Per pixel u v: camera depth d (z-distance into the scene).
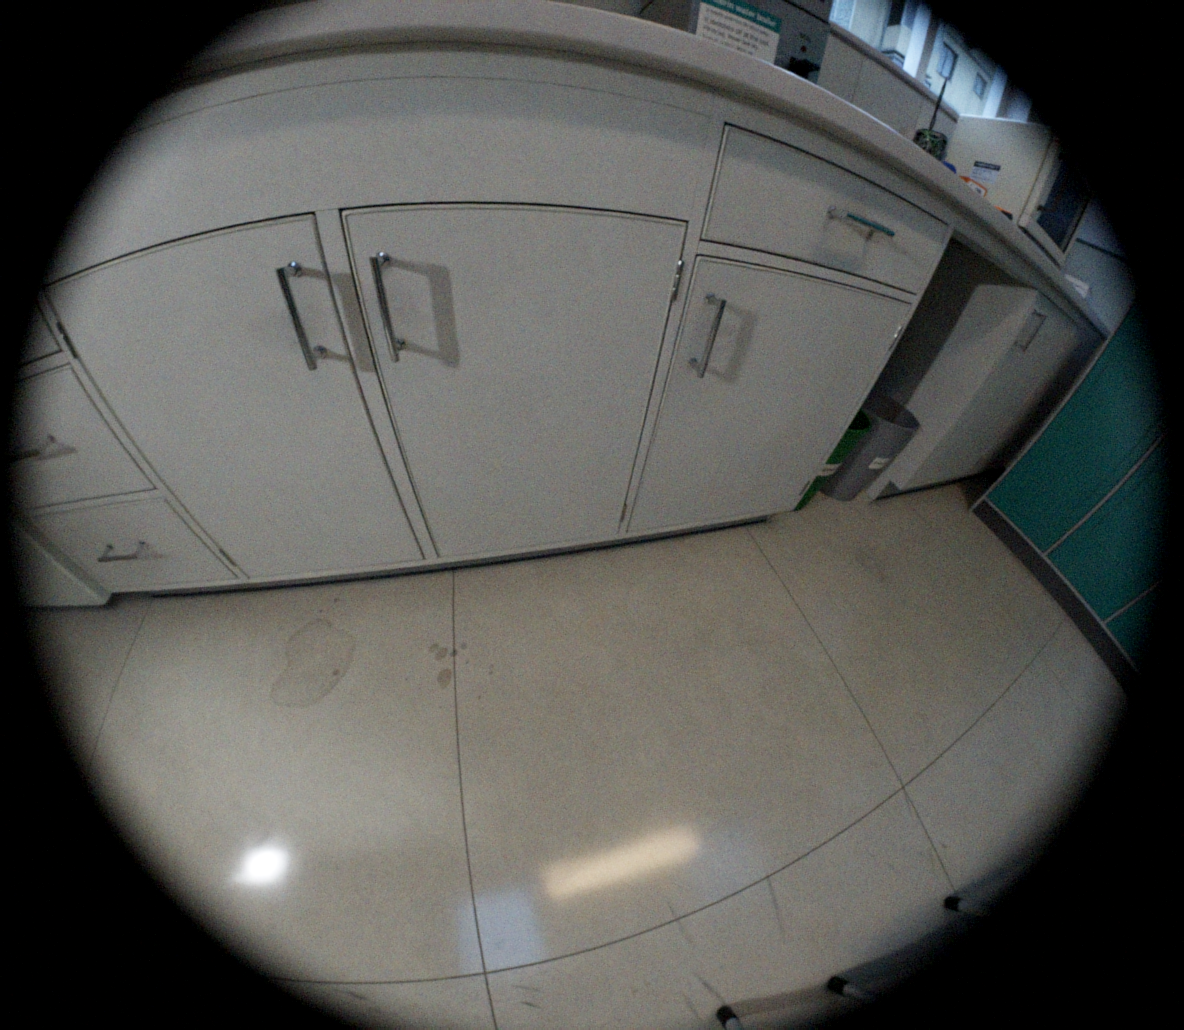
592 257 0.362
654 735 0.564
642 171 0.308
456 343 0.392
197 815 0.340
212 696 0.483
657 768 0.524
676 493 0.699
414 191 0.275
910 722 0.573
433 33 0.177
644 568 0.829
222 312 0.284
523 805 0.468
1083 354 0.794
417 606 0.698
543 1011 0.261
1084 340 0.732
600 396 0.496
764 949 0.320
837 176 0.335
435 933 0.320
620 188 0.317
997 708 0.573
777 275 0.421
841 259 0.418
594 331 0.425
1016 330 0.609
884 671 0.660
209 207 0.217
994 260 0.494
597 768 0.519
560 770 0.512
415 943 0.305
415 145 0.248
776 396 0.579
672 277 0.398
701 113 0.275
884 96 0.610
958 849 0.379
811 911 0.353
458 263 0.333
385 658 0.609
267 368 0.341
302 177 0.234
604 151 0.289
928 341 0.848
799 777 0.511
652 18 0.401
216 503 0.435
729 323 0.459
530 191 0.302
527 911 0.360
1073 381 0.914
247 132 0.190
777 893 0.379
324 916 0.302
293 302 0.283
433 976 0.277
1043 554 0.856
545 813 0.462
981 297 0.672
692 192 0.331
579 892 0.385
